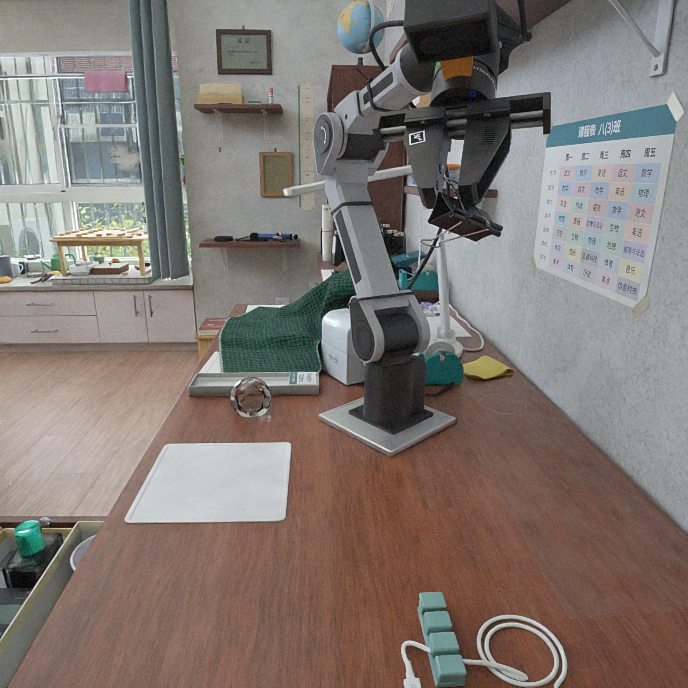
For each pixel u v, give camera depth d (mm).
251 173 2943
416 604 420
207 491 568
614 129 645
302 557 472
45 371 2918
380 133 453
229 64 2744
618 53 631
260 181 2942
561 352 805
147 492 563
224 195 2973
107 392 2649
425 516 532
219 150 2891
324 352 911
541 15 815
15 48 3040
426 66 524
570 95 759
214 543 488
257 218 3025
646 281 588
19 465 1960
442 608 398
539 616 407
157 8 2544
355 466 624
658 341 569
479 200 401
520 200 960
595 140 691
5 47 3034
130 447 2115
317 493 570
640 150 593
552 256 830
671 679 349
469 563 466
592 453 656
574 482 593
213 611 410
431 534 505
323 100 2840
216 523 517
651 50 545
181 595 425
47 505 1724
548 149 836
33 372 2900
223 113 2832
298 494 568
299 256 3111
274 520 521
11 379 2794
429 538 499
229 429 711
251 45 2720
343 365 859
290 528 512
